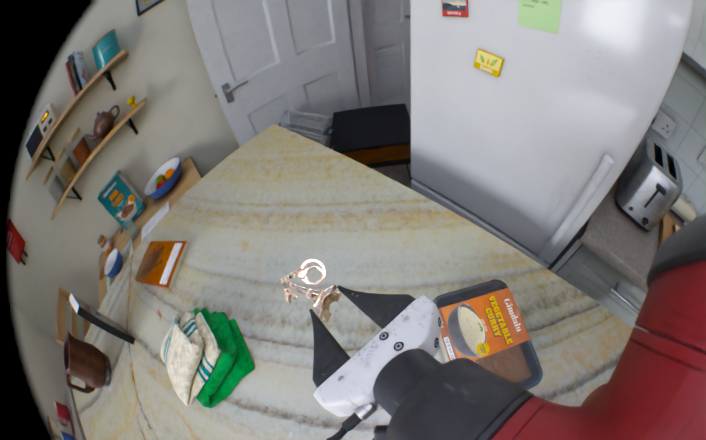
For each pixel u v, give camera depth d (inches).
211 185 24.43
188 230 20.87
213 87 33.25
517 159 21.30
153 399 11.40
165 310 16.02
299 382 14.29
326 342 8.64
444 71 19.26
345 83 58.07
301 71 46.34
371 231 20.49
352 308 17.13
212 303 16.82
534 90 15.49
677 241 2.57
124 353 12.80
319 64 48.41
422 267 18.82
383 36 62.41
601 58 10.09
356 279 18.28
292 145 27.35
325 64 49.59
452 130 23.96
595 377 13.96
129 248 27.60
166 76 24.94
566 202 20.52
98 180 21.17
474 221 31.77
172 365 11.64
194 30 20.78
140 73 18.87
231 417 12.33
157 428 10.03
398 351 7.04
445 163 28.07
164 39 18.61
